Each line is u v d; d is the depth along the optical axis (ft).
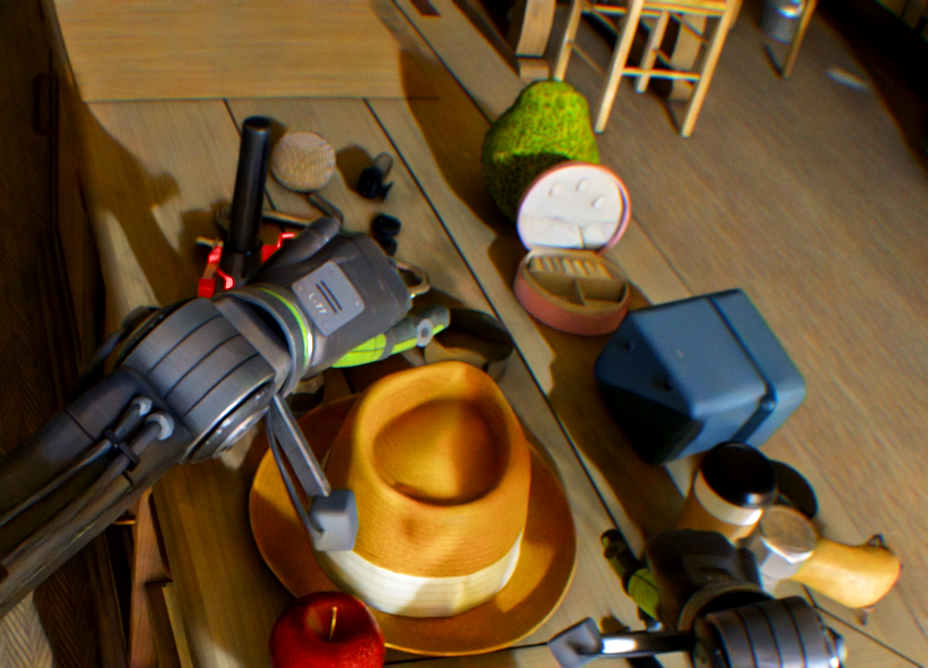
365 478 2.613
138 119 4.256
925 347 8.546
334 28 4.958
